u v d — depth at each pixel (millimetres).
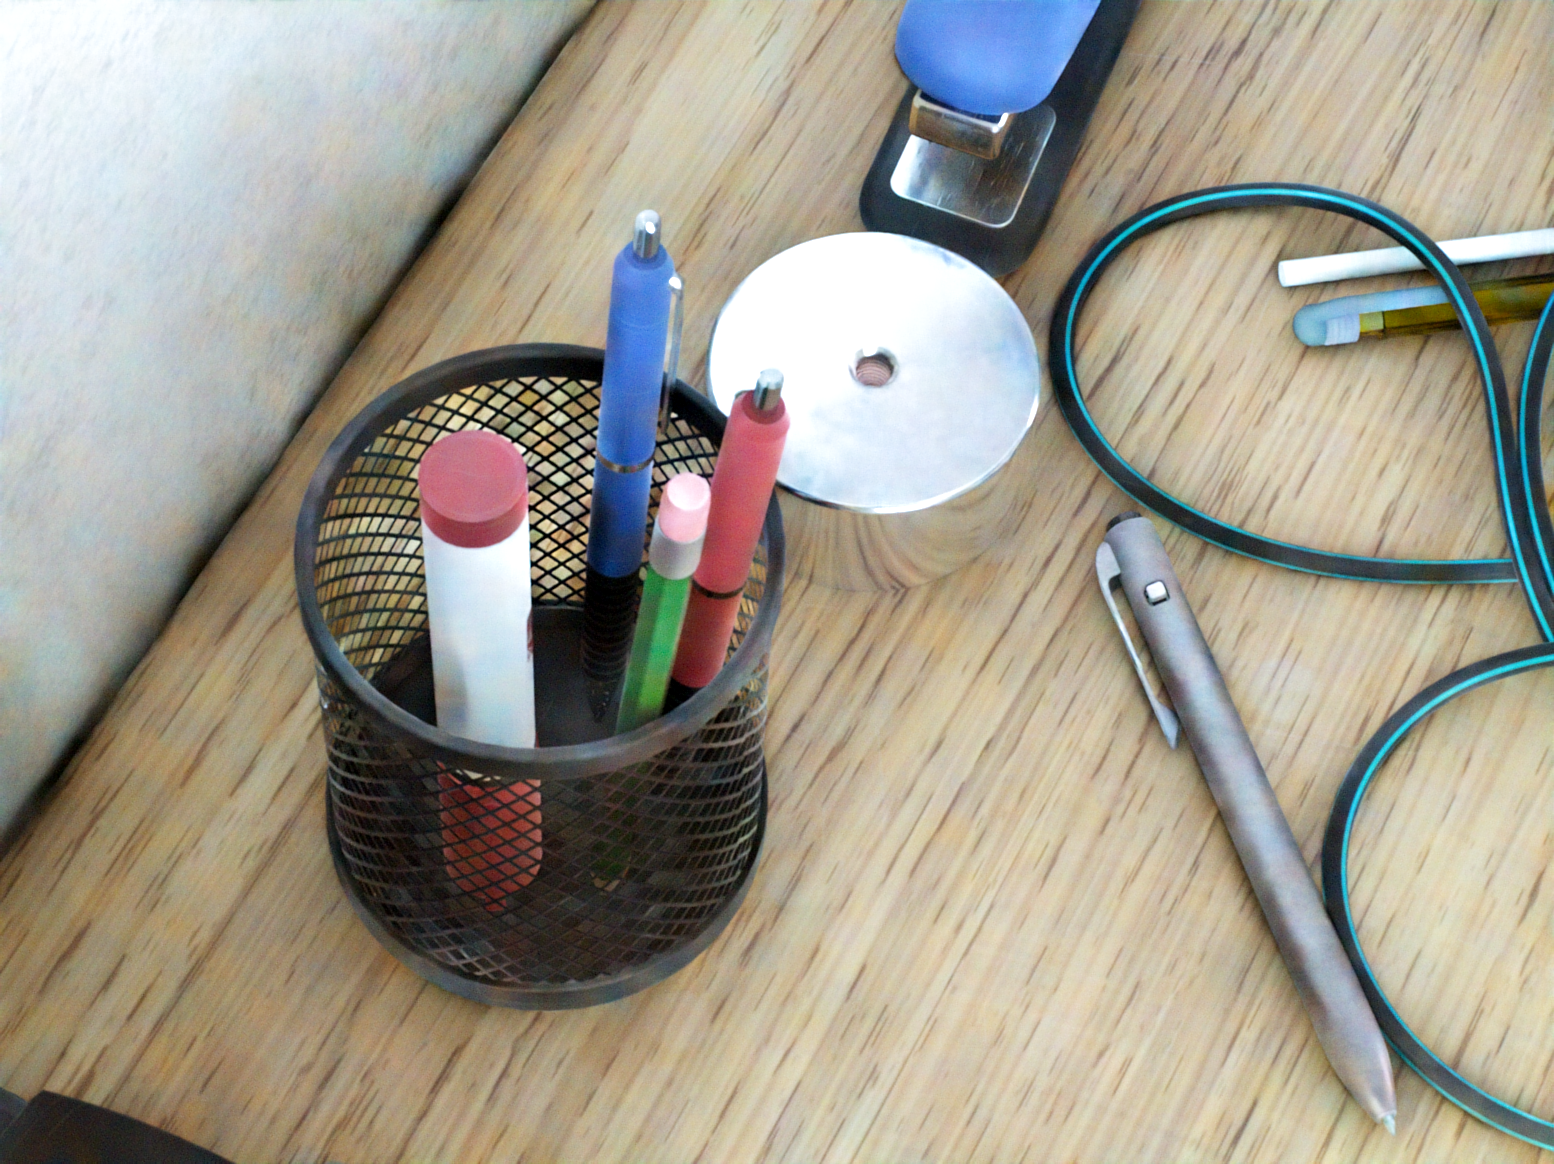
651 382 669
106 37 642
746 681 666
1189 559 781
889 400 763
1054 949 736
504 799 697
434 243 816
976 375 766
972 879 743
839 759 756
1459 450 797
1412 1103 722
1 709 721
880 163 820
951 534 764
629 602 719
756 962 733
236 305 745
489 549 626
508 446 626
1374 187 831
